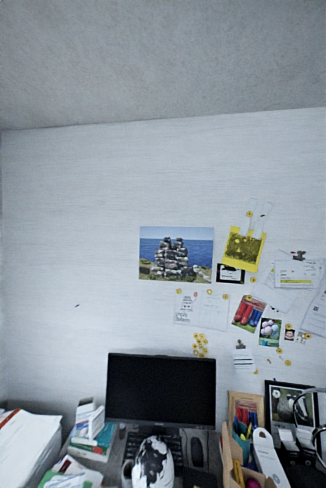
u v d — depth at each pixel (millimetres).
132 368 742
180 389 728
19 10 446
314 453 654
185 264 825
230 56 540
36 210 945
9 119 859
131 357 745
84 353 949
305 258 765
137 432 807
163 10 437
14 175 953
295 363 794
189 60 556
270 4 421
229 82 627
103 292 913
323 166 736
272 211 774
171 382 732
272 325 799
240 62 557
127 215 872
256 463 665
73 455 729
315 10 429
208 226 817
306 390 724
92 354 942
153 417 726
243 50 522
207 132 796
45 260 953
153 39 501
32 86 668
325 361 775
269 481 555
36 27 481
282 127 750
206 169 805
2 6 439
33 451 654
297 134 744
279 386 797
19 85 665
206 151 801
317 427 687
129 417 730
